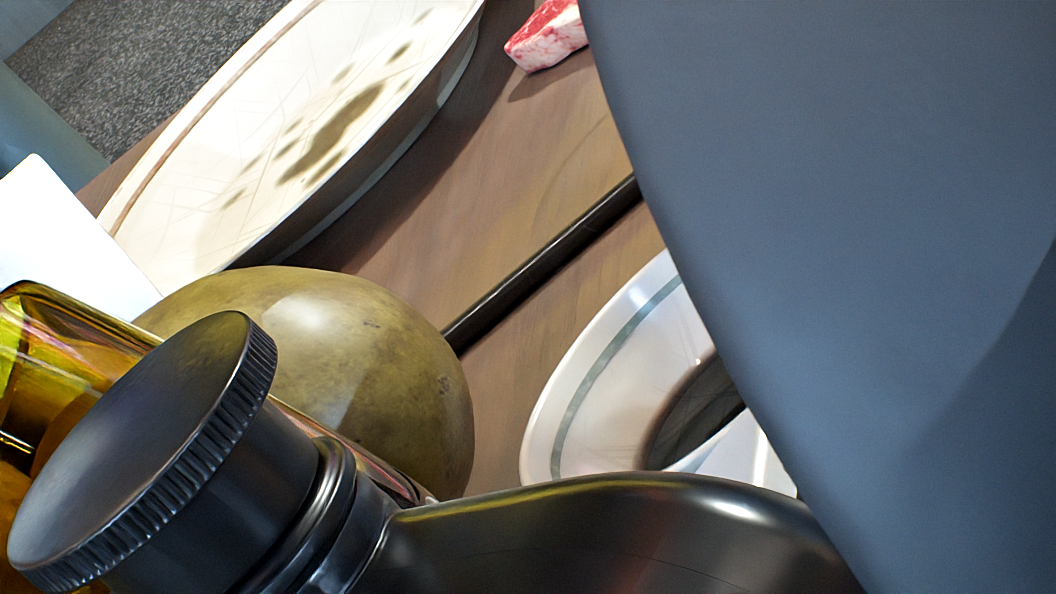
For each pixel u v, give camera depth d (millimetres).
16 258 649
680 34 56
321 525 177
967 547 54
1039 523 54
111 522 170
